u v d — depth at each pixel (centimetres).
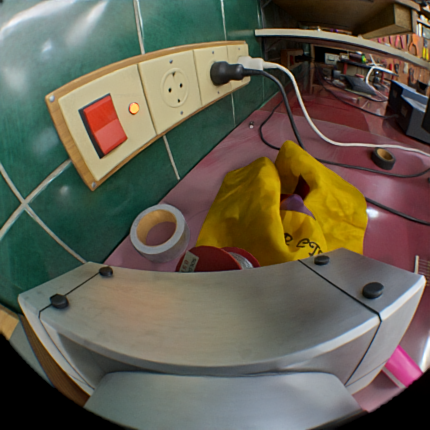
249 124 41.4
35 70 6.7
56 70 8.7
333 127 39.0
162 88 17.4
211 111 32.5
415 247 12.8
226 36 29.6
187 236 19.8
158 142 23.5
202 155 33.5
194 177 29.5
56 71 8.8
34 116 8.1
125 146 15.5
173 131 25.5
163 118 18.9
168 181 27.0
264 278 5.1
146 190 23.3
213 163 32.0
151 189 24.2
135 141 16.5
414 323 5.4
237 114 41.7
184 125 27.2
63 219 12.5
